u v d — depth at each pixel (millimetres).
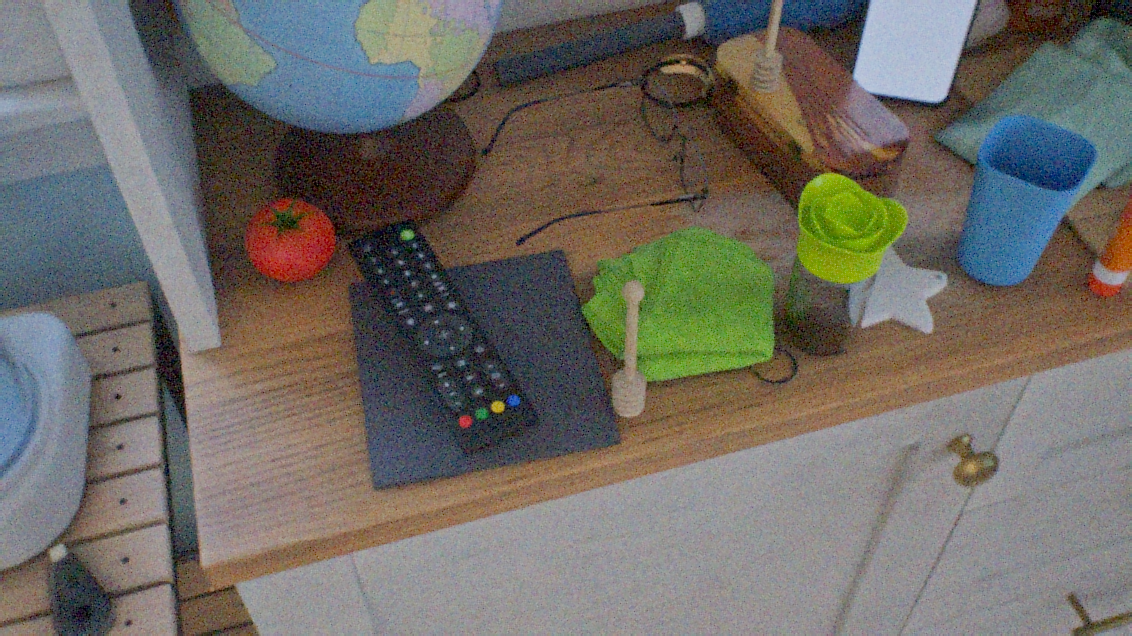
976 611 1104
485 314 738
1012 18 935
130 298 996
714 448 690
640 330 690
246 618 1312
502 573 776
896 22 831
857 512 871
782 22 911
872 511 878
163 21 835
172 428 1241
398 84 663
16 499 781
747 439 694
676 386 704
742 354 700
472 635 834
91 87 563
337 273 769
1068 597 1144
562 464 667
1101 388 834
